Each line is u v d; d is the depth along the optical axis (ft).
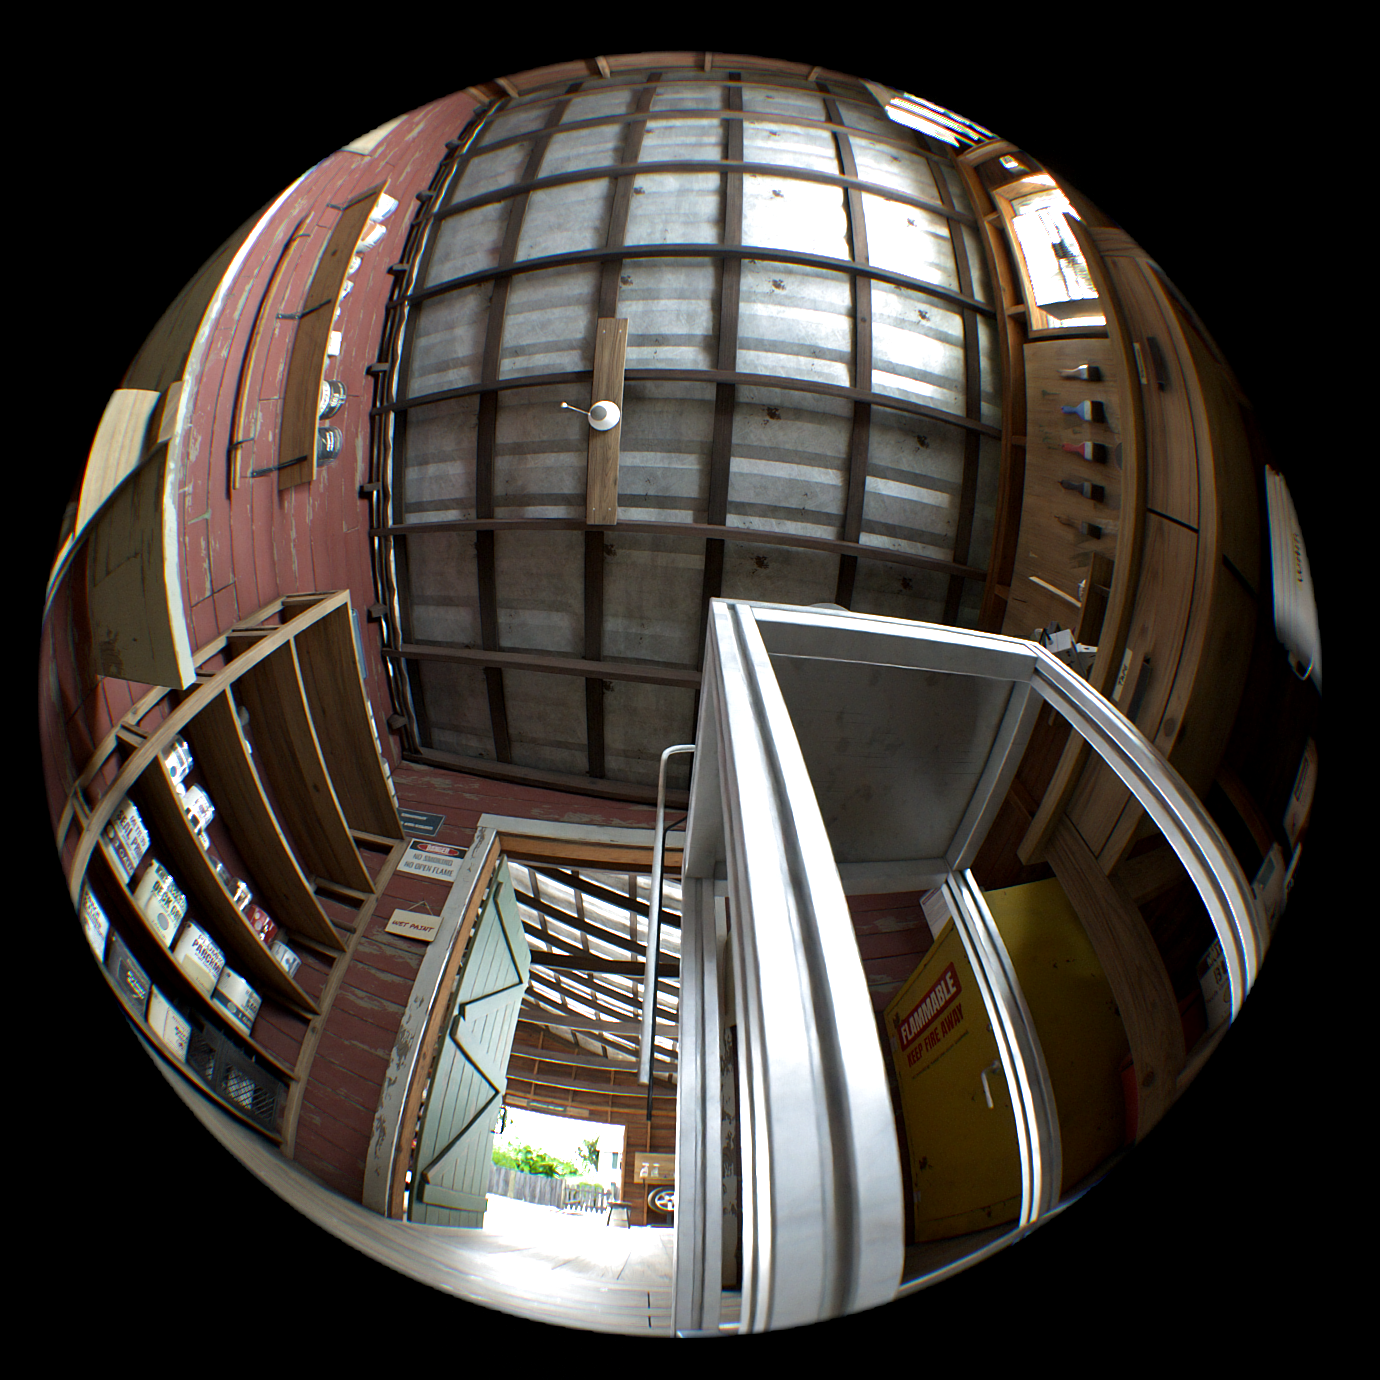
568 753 8.107
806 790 0.811
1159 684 1.346
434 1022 4.130
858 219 3.703
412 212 3.536
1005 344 3.901
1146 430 1.095
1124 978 1.130
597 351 4.941
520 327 5.192
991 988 1.545
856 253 4.059
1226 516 0.844
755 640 1.409
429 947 4.888
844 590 6.282
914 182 2.926
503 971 6.680
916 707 1.883
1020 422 4.341
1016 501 4.835
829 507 5.906
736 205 3.903
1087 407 2.730
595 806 7.764
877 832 2.174
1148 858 1.678
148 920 1.254
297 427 3.673
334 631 4.774
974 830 2.031
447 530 6.293
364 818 6.031
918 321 4.466
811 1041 0.428
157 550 0.973
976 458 5.156
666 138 3.135
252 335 2.186
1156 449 1.070
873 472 5.635
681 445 5.837
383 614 7.276
